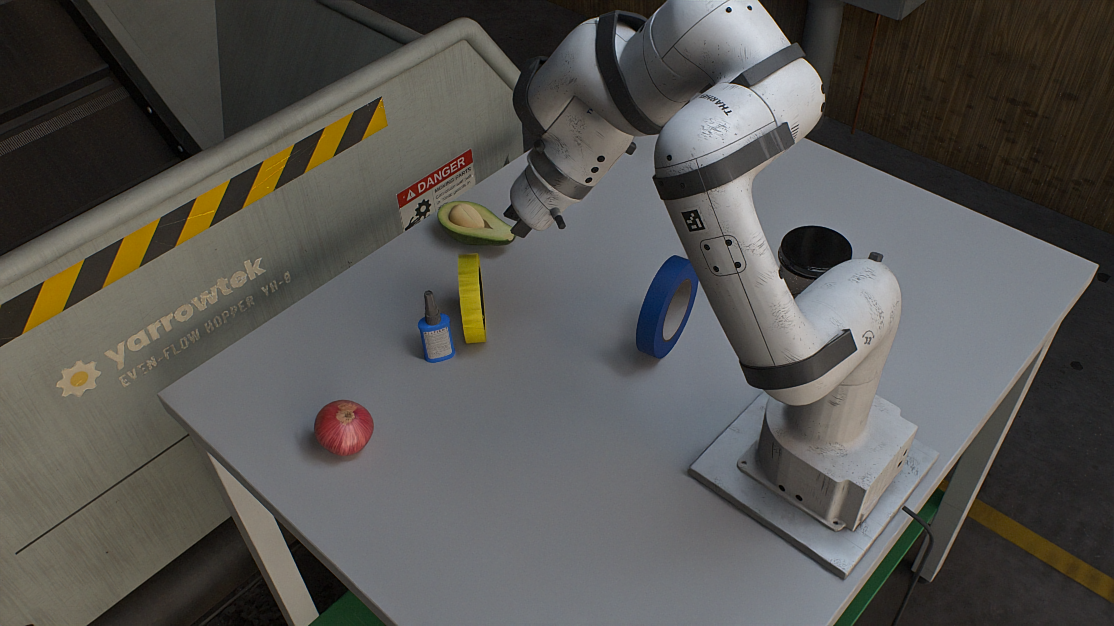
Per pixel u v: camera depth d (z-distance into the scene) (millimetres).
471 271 1127
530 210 1019
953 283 1243
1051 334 1216
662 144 745
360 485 1049
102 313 1158
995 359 1148
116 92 2079
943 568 1847
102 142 2038
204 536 1586
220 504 1481
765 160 741
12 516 1199
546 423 1101
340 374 1166
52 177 1976
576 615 932
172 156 2097
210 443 1097
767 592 943
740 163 728
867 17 2659
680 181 736
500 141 1576
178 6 2021
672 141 735
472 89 1465
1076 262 1264
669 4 797
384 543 996
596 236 1333
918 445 1047
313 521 1018
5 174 1937
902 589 1819
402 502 1031
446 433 1096
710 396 1122
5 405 1118
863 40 2707
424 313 1236
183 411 1132
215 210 1211
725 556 972
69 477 1237
